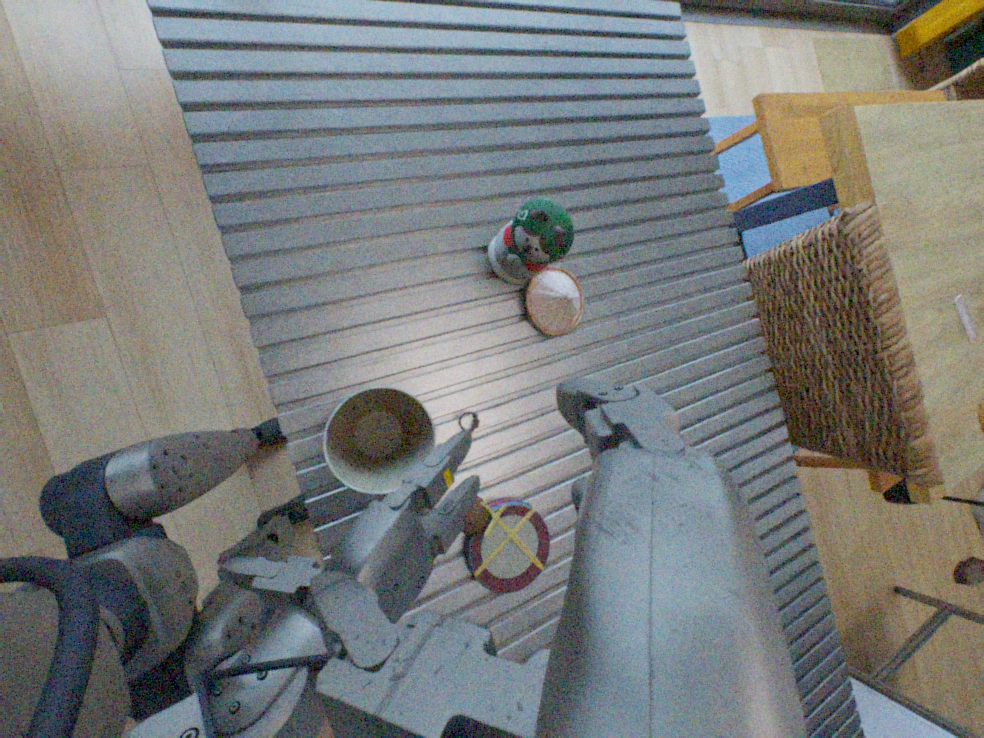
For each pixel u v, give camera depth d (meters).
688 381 0.588
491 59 0.489
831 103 1.348
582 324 0.528
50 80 0.966
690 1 1.744
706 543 0.069
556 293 0.469
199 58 0.377
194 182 1.060
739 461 0.600
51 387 0.934
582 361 0.510
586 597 0.069
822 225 0.660
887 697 1.588
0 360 0.905
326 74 0.421
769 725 0.051
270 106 0.404
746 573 0.065
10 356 0.912
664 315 0.564
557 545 0.482
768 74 1.940
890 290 0.577
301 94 0.408
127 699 0.309
